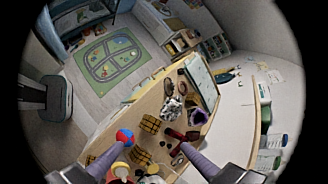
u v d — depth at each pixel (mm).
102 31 933
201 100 539
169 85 428
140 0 1001
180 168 363
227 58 1217
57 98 452
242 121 363
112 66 1066
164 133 378
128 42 1225
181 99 431
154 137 349
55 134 461
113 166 150
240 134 316
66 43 640
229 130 393
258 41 517
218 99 643
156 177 268
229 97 599
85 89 840
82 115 774
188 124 462
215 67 1267
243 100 462
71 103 650
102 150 227
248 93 461
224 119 484
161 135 368
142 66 1324
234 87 633
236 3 412
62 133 543
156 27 1223
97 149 217
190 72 473
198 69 520
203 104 549
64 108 495
